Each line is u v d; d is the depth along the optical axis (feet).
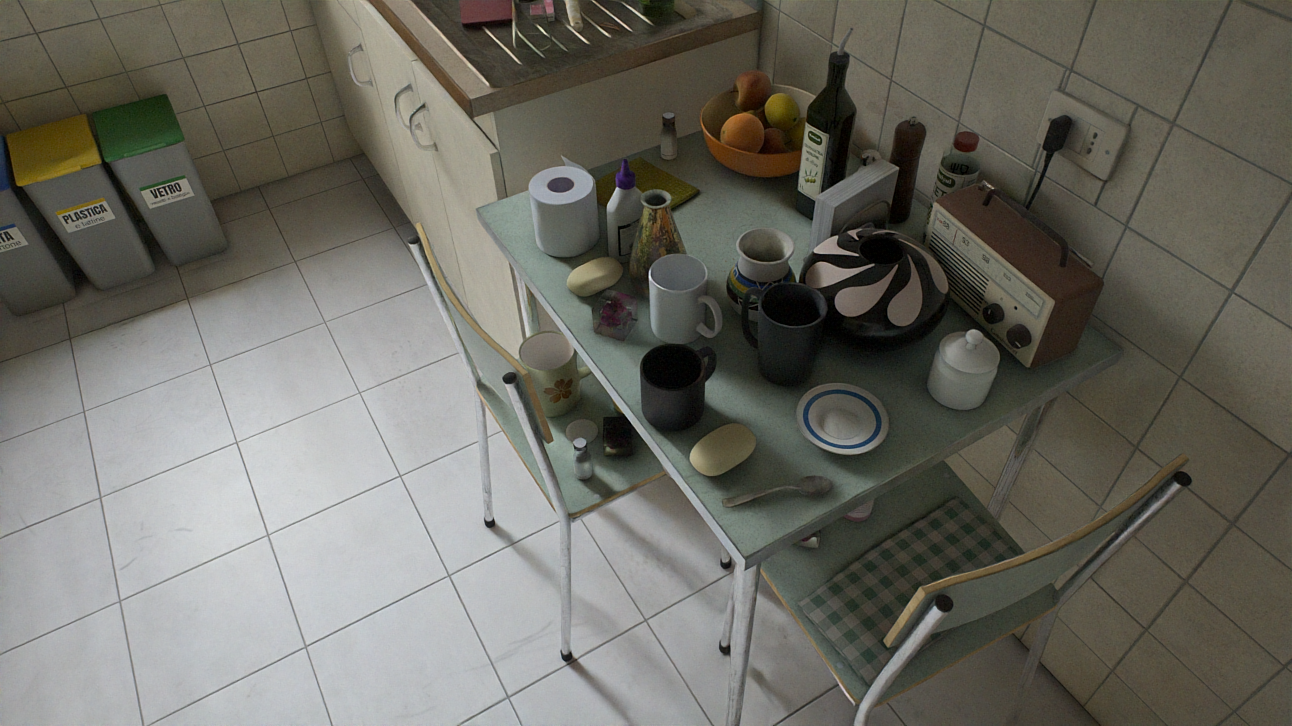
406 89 6.131
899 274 3.838
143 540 6.369
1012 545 4.487
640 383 3.717
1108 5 3.508
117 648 5.800
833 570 4.411
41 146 7.637
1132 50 3.493
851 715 5.379
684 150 5.284
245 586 6.090
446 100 5.517
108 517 6.514
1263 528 3.813
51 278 7.956
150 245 8.738
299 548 6.289
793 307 3.919
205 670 5.679
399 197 8.371
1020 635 5.656
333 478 6.709
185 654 5.758
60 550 6.329
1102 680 5.129
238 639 5.820
